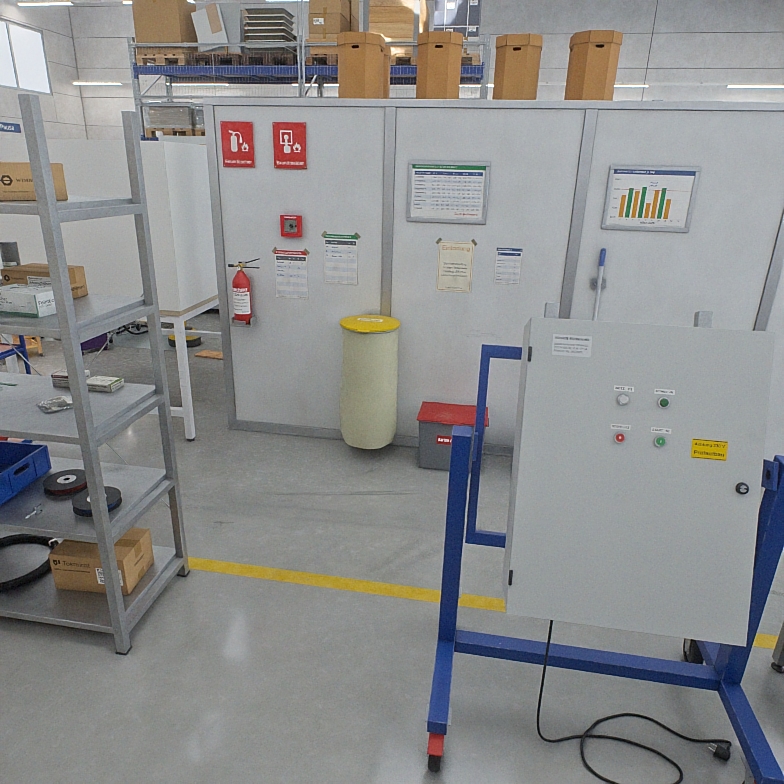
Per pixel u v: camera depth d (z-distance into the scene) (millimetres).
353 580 2650
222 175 3559
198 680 2117
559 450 1555
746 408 1485
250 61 8970
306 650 2261
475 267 3491
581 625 2422
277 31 8779
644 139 3112
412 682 2132
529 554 1569
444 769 1826
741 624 1490
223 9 8944
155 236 3455
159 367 2297
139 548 2411
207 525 3026
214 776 1787
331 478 3515
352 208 3495
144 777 1779
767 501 1705
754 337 1482
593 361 1541
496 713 2019
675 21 11792
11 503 2225
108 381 2312
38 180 1624
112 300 2168
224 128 3449
